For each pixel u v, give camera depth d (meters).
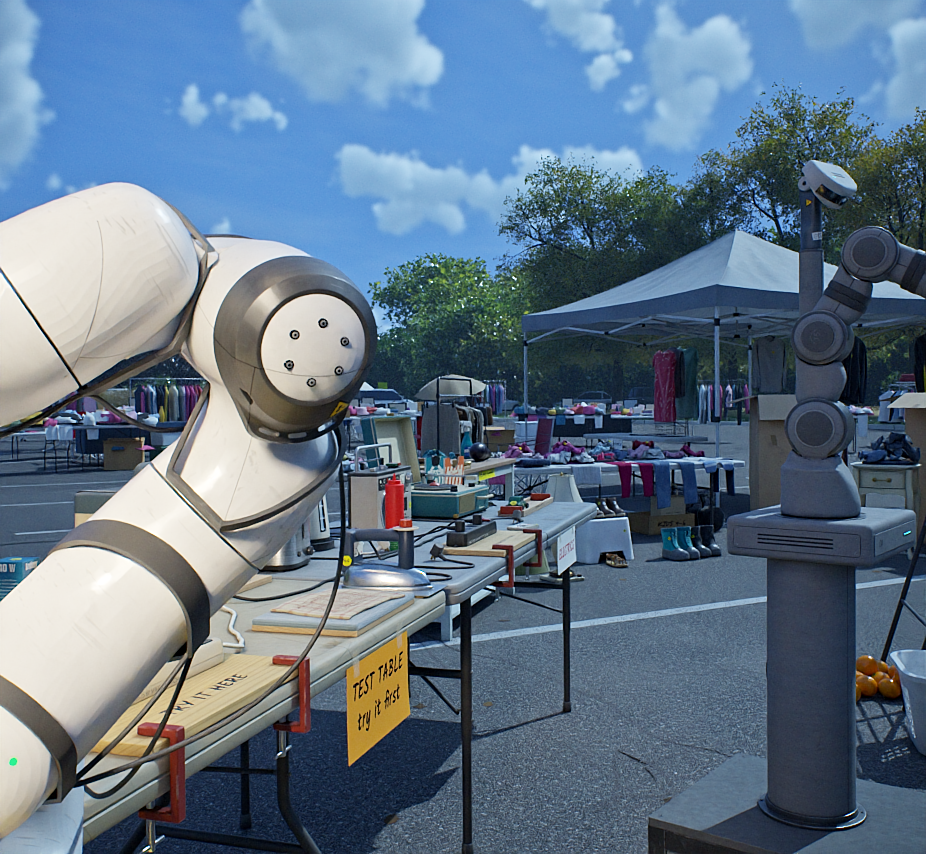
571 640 4.775
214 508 0.675
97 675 0.641
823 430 1.971
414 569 2.131
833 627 1.970
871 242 1.933
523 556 2.788
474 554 2.623
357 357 0.637
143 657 0.668
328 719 3.621
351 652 1.672
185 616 0.668
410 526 2.131
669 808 2.072
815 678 1.973
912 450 7.086
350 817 2.767
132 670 0.663
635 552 7.490
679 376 13.563
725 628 4.996
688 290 10.090
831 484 1.962
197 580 0.672
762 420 9.651
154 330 0.646
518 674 4.192
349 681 1.661
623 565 6.799
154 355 0.658
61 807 0.713
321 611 1.820
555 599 5.757
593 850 2.552
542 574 6.583
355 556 2.155
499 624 5.128
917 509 7.282
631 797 2.889
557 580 6.255
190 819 2.763
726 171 48.973
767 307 9.689
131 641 0.658
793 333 2.016
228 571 0.689
